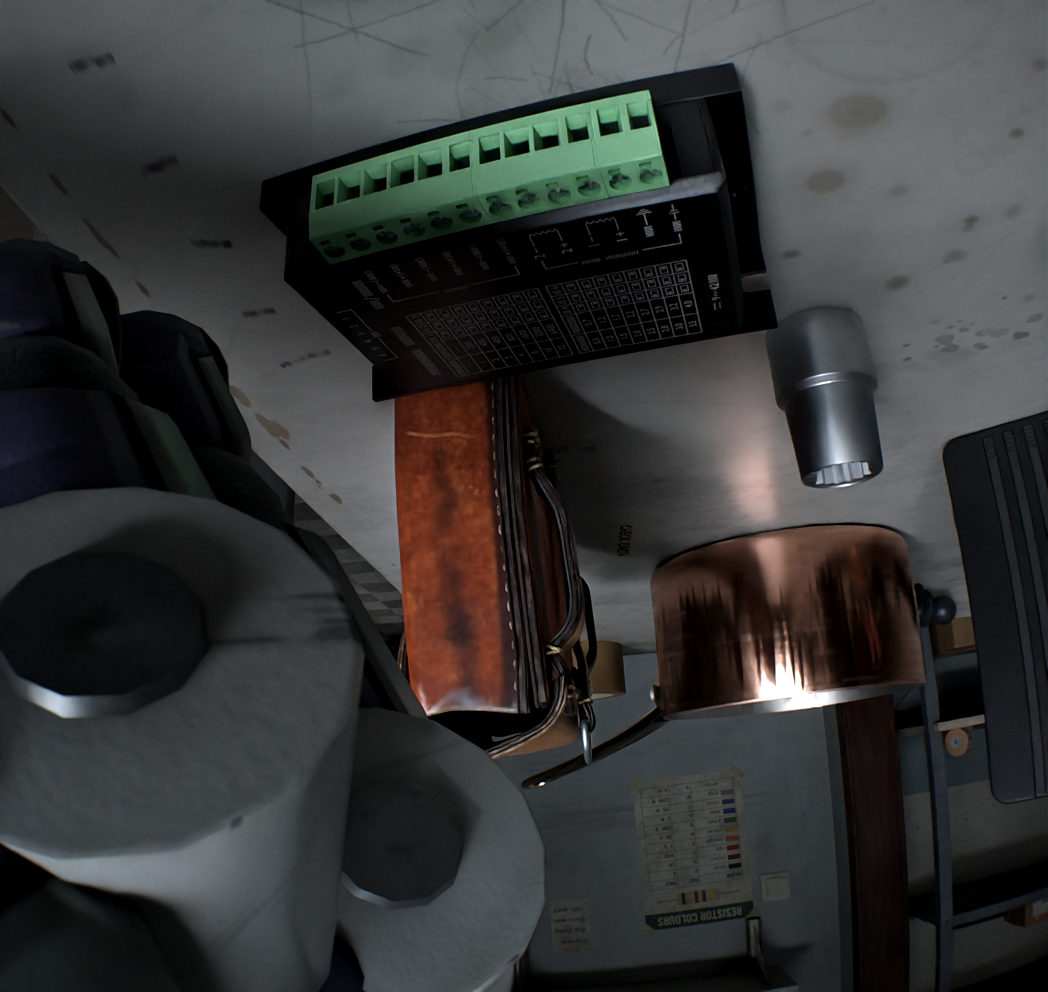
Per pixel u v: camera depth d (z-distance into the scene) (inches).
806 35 5.46
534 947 88.29
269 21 5.11
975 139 6.46
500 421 9.95
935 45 5.40
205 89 5.65
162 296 8.28
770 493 16.10
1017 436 12.89
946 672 92.55
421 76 5.82
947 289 9.02
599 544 18.81
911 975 82.68
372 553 18.30
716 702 18.19
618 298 6.83
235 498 2.04
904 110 6.19
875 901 77.69
